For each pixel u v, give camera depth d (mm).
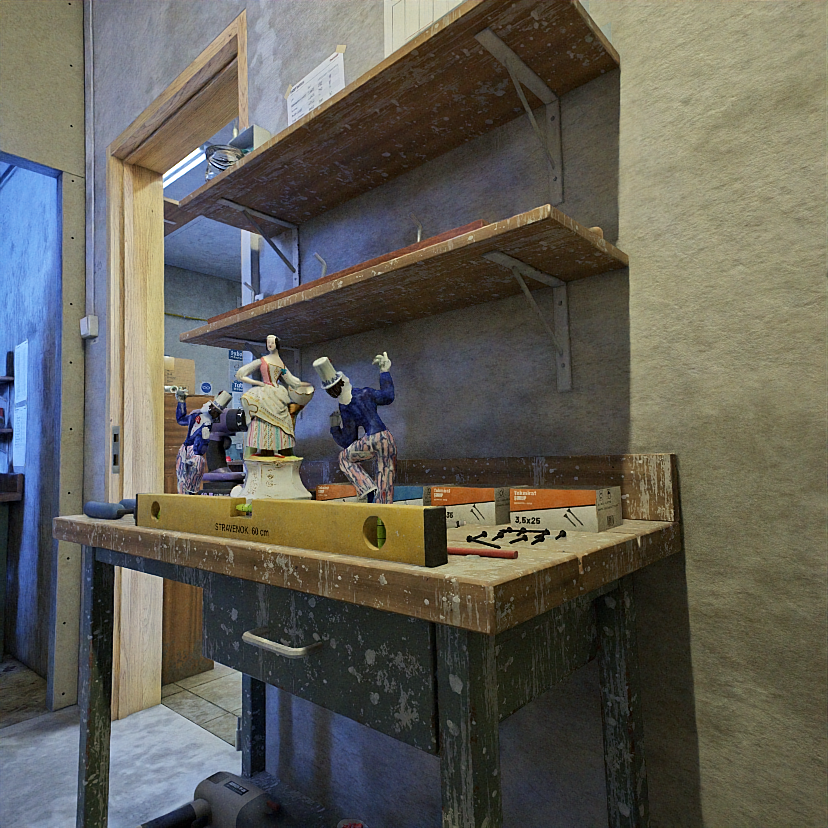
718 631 726
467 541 607
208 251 6094
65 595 2184
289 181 1144
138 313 2203
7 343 3062
